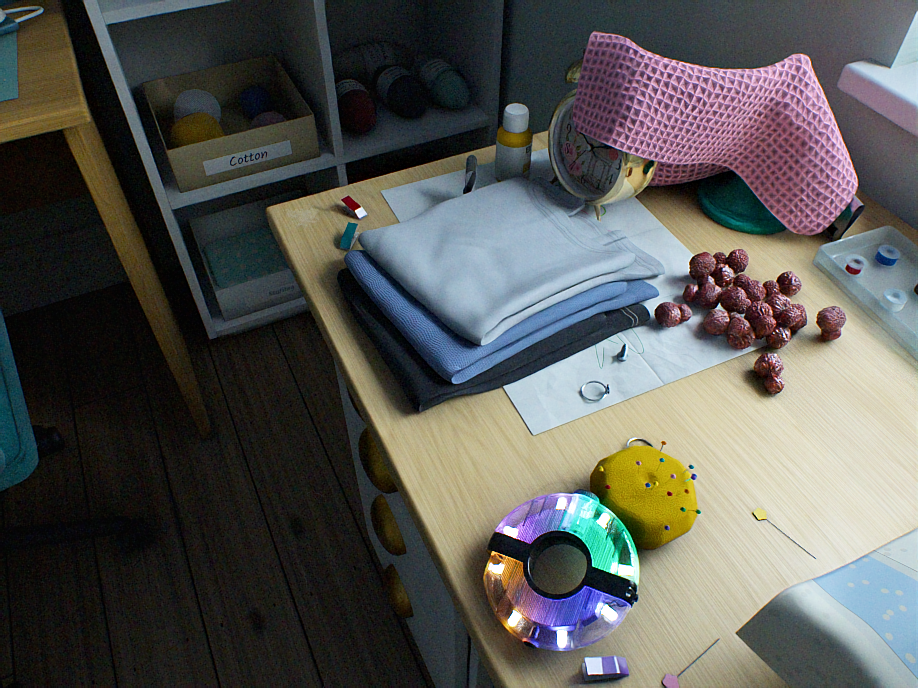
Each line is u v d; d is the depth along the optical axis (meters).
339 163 1.376
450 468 0.514
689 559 0.468
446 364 0.534
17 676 1.109
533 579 0.448
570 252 0.646
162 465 1.374
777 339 0.577
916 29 0.673
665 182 0.727
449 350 0.542
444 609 0.718
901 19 0.672
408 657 1.135
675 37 0.960
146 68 1.398
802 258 0.670
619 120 0.617
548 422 0.541
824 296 0.636
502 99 1.479
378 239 0.623
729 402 0.555
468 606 0.446
